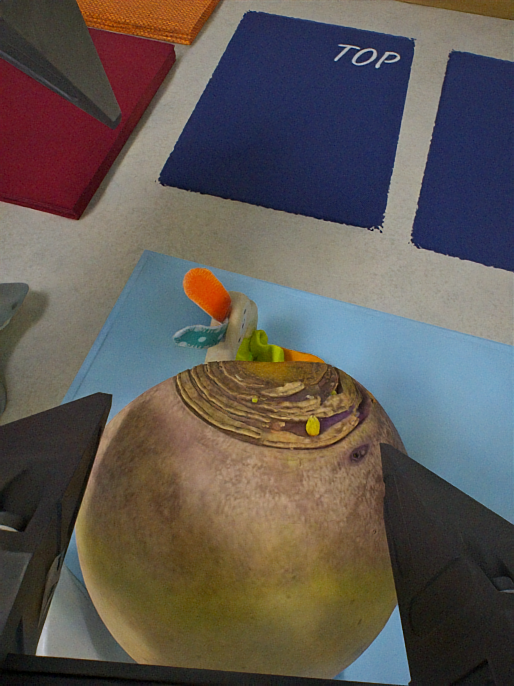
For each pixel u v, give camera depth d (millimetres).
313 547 123
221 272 357
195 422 134
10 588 67
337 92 471
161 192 398
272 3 552
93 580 139
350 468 135
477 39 528
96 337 328
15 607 68
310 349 327
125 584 127
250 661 124
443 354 328
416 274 364
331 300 347
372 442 146
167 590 122
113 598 132
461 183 414
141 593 125
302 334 333
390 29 532
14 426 106
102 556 133
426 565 112
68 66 128
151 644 128
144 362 318
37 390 308
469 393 315
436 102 470
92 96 132
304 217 389
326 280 359
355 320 340
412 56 506
